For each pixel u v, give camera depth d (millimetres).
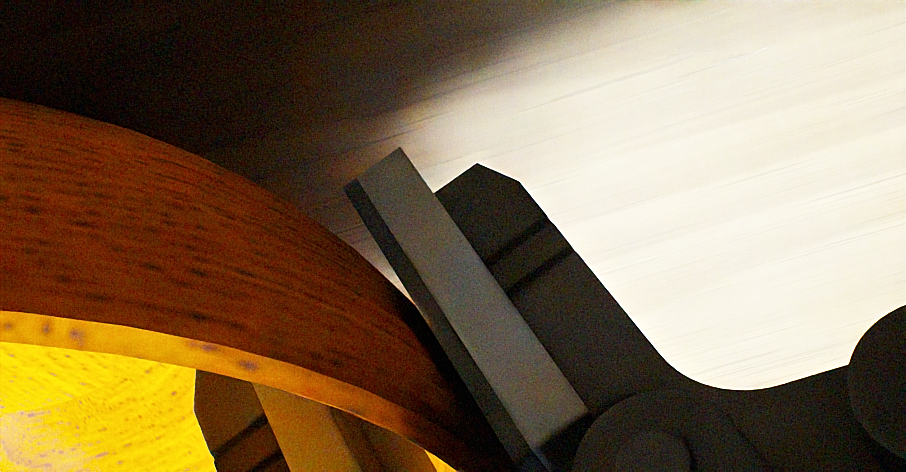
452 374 93
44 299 67
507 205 98
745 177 152
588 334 88
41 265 68
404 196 98
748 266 169
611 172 146
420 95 129
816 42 135
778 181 154
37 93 119
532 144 139
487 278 90
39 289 67
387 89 128
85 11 113
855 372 73
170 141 128
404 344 87
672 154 146
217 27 117
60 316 67
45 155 78
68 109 122
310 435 88
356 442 86
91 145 83
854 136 150
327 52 122
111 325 68
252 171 134
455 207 101
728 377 194
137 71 119
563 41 127
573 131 139
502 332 86
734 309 177
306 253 86
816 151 151
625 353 86
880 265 175
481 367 85
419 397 84
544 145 140
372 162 136
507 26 124
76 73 118
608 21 126
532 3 122
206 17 116
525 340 85
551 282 92
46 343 66
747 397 80
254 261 80
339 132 132
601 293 89
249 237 82
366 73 125
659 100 137
